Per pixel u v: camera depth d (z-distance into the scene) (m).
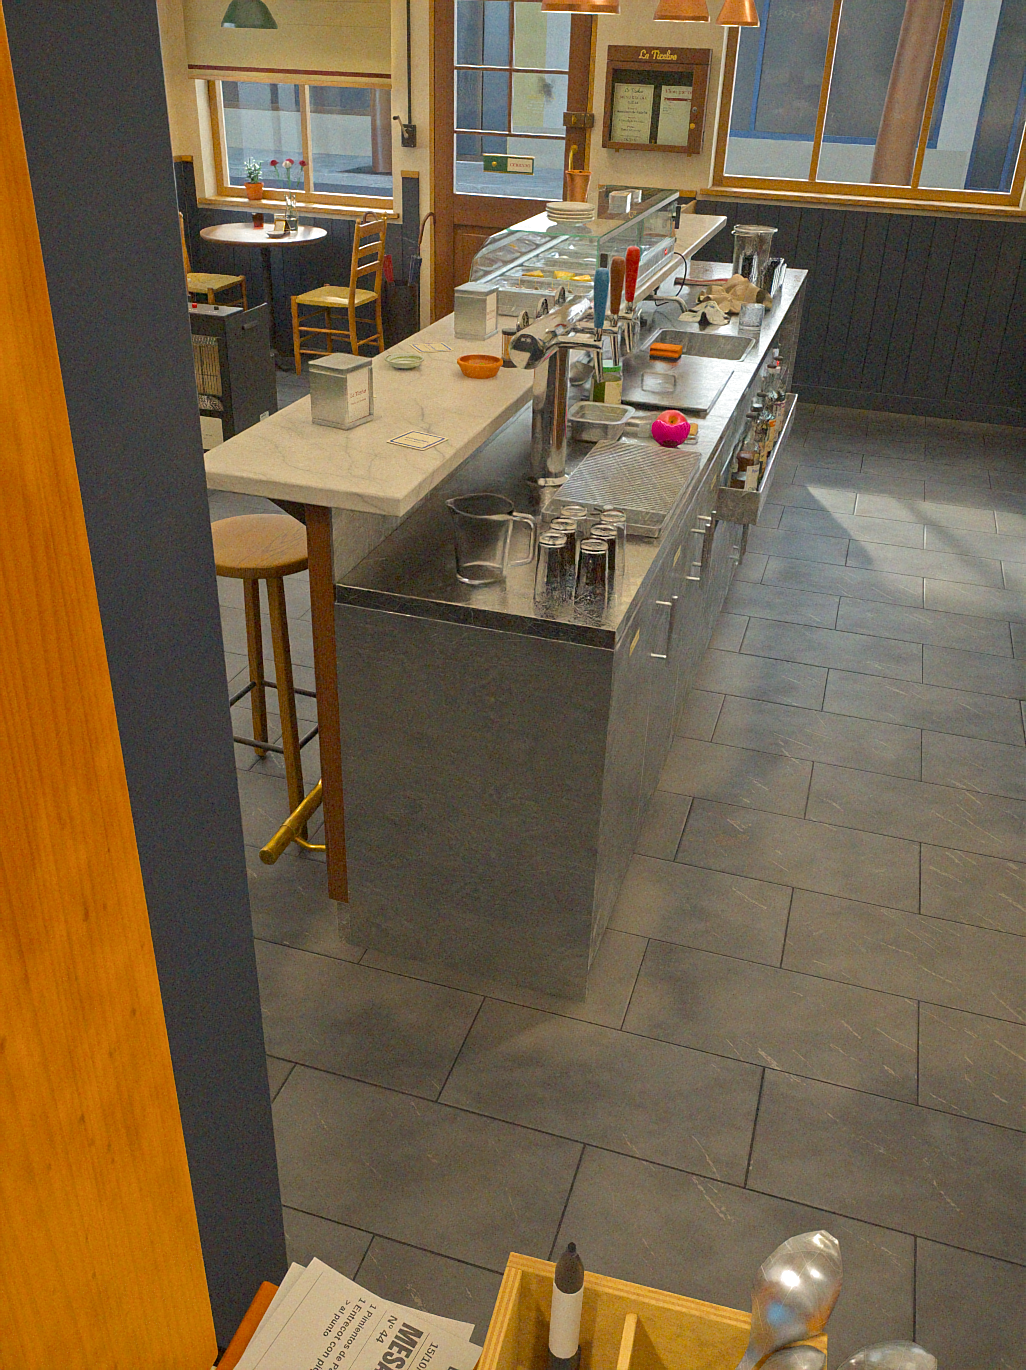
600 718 2.158
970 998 2.554
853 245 6.216
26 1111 0.450
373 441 2.317
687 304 4.566
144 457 0.501
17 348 0.373
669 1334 0.621
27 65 0.396
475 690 2.214
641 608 2.304
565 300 2.681
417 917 2.537
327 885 2.819
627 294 2.681
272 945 2.631
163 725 0.553
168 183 0.484
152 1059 0.538
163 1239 0.580
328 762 2.408
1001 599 4.394
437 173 6.709
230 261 7.330
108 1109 0.508
